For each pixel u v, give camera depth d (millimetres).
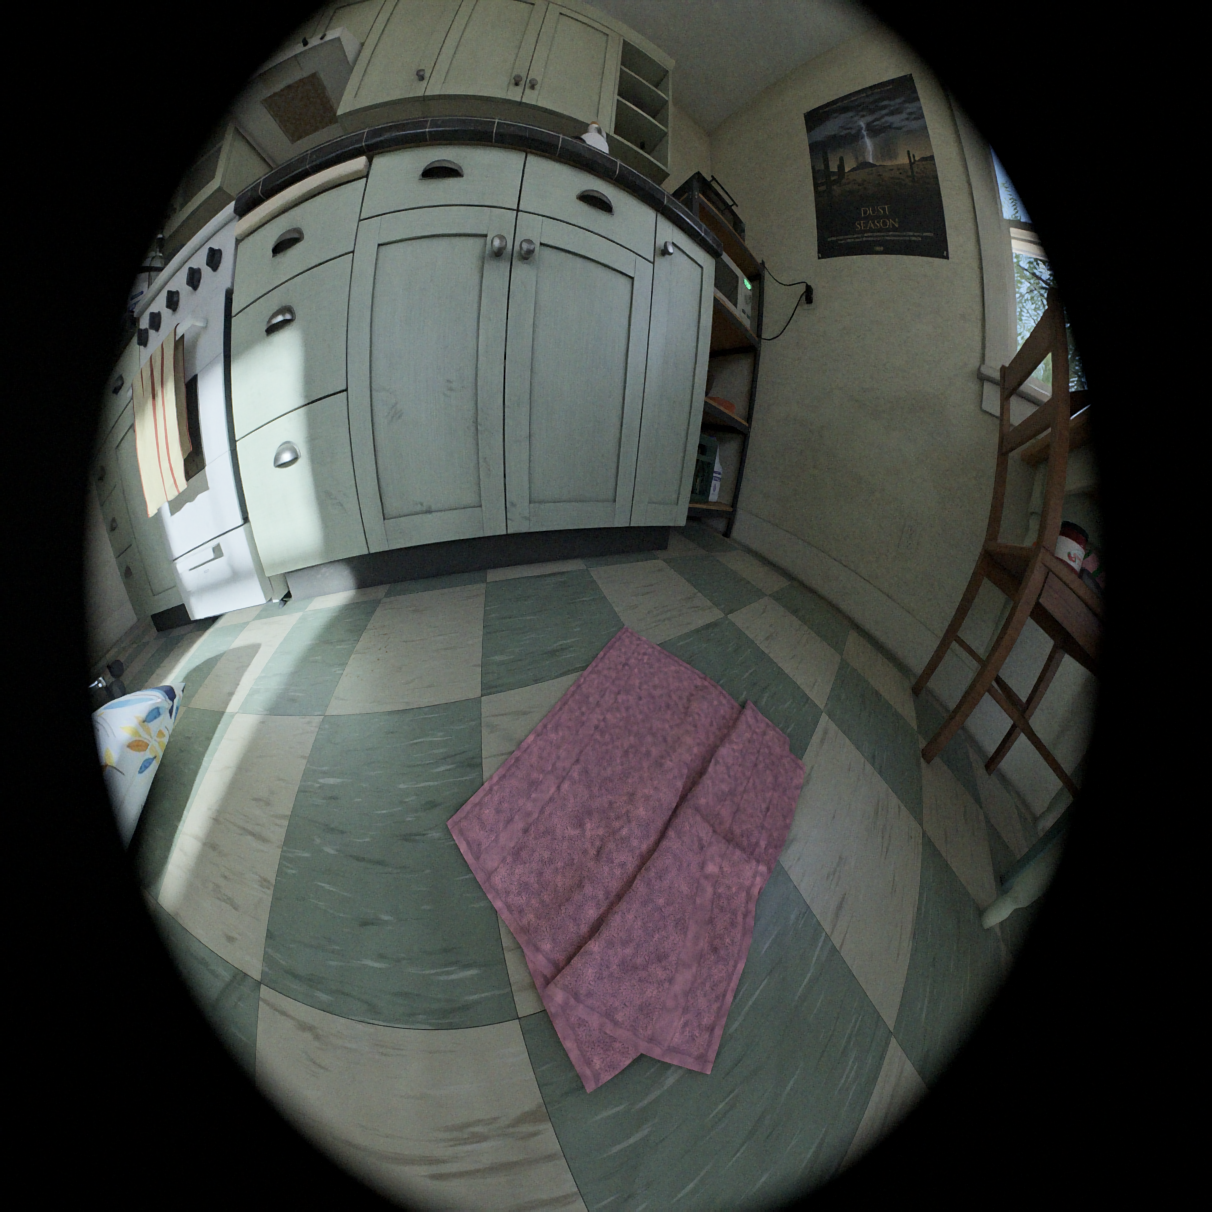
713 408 797
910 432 258
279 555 227
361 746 181
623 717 298
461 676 316
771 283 602
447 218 190
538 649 389
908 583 337
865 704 274
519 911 119
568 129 250
